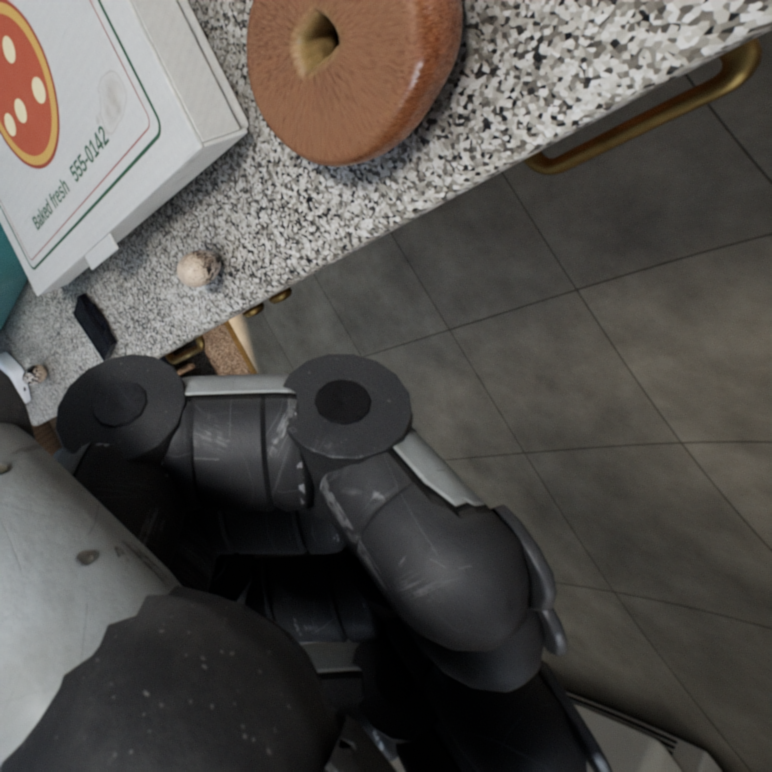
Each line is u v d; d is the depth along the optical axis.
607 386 1.250
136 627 0.073
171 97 0.363
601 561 1.411
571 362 1.286
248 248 0.432
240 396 0.130
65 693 0.069
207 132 0.364
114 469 0.122
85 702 0.067
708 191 1.023
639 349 1.181
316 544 0.148
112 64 0.398
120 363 0.142
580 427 1.325
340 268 1.679
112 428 0.130
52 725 0.067
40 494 0.089
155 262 0.539
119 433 0.129
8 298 0.838
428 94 0.261
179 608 0.076
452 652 0.122
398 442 0.119
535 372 1.355
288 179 0.378
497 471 1.529
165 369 0.139
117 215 0.466
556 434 1.372
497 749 0.132
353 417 0.123
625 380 1.220
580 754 0.133
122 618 0.076
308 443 0.121
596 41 0.234
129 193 0.440
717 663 1.331
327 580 0.160
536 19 0.246
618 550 1.371
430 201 0.311
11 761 0.068
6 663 0.072
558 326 1.279
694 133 1.009
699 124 1.002
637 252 1.123
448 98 0.283
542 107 0.255
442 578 0.102
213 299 0.490
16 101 0.528
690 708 1.415
